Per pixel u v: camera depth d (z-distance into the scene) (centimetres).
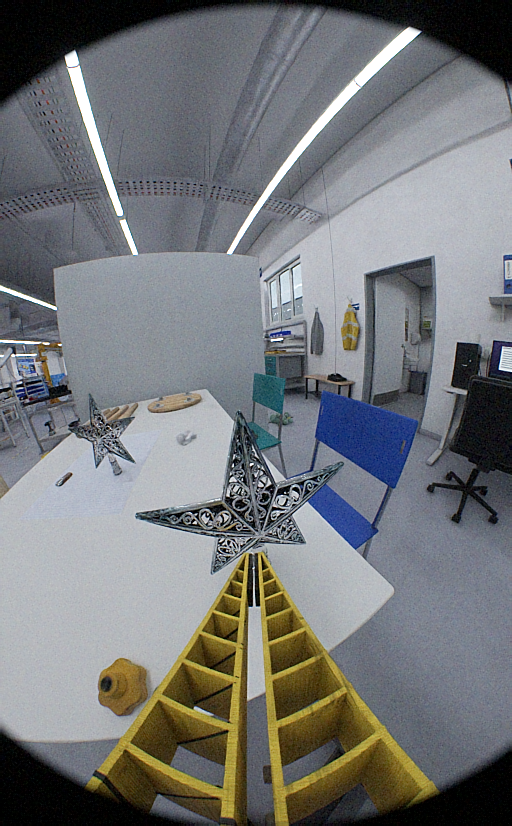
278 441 108.1
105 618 10.8
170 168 150.6
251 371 155.8
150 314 107.5
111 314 94.6
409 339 333.2
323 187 190.3
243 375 153.6
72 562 15.7
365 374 251.0
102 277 83.0
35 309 328.8
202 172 174.3
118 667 6.4
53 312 331.7
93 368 98.8
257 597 5.5
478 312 102.6
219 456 45.7
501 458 54.4
